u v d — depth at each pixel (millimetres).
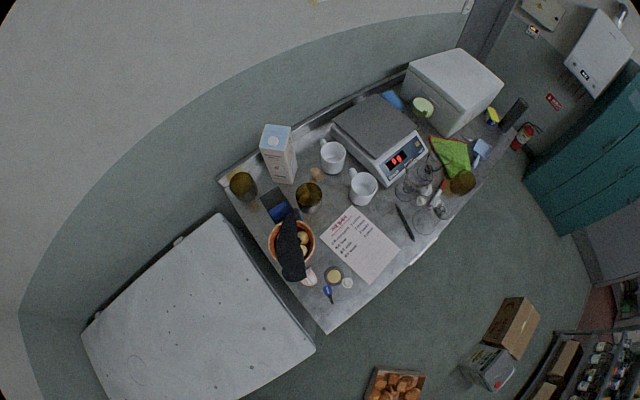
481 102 709
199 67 395
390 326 1348
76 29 124
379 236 696
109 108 298
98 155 343
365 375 1229
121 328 548
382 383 1152
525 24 991
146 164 481
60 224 329
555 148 1321
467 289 1415
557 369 826
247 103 582
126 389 453
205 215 856
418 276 1463
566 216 1357
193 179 661
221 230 692
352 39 607
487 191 1696
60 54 128
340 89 798
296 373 1236
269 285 697
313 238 614
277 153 584
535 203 1661
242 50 433
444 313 1363
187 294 616
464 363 1156
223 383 519
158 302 599
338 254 677
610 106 524
